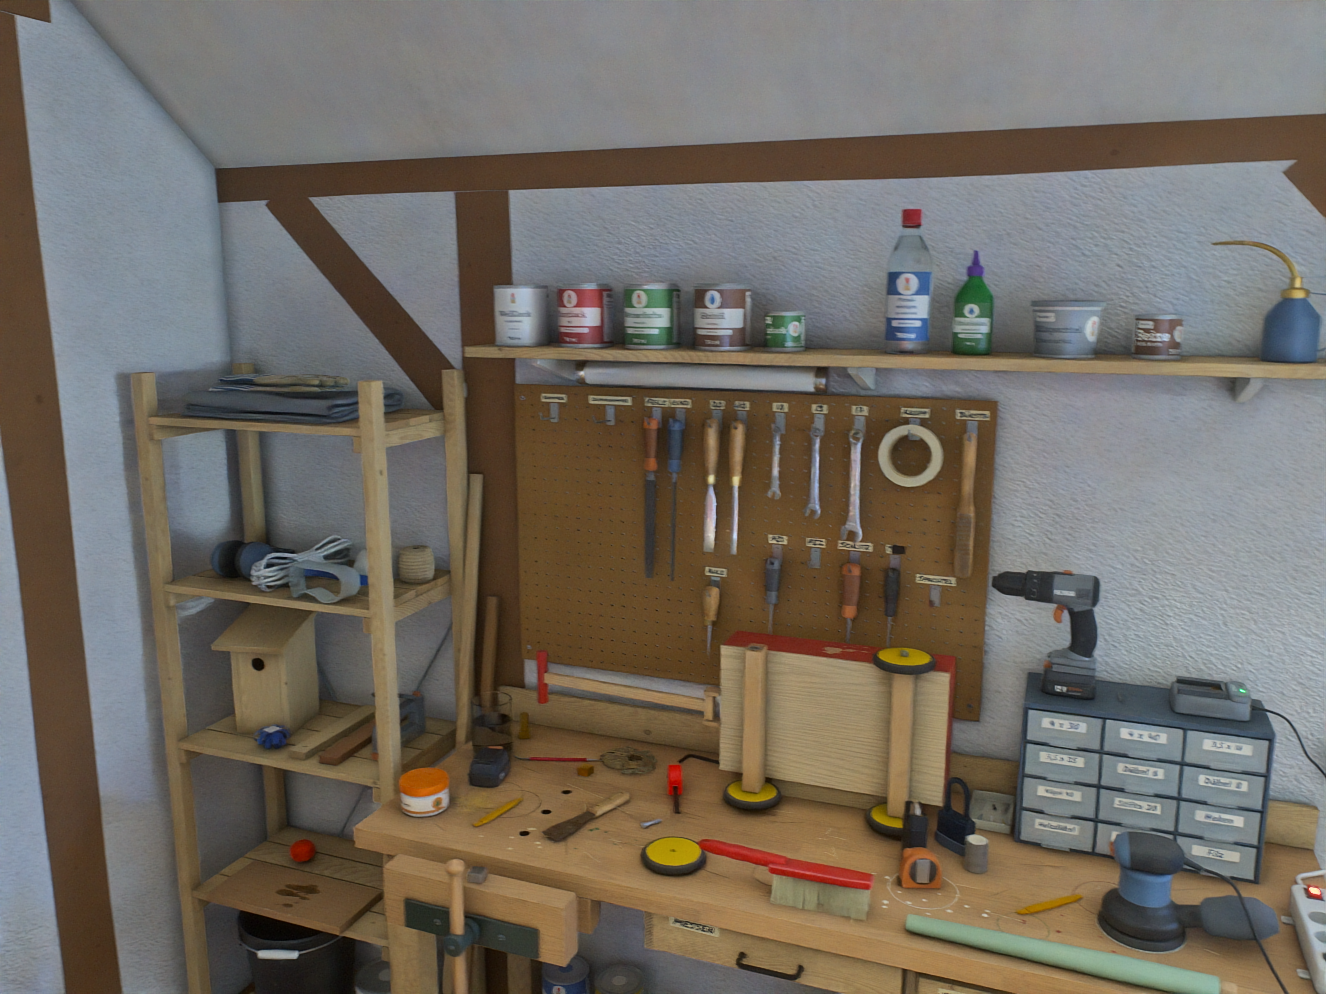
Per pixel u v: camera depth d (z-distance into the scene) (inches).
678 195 82.25
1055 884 68.91
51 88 81.64
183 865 95.76
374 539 81.84
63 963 87.88
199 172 95.66
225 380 88.74
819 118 75.98
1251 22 62.21
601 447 87.36
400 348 93.62
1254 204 68.69
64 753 86.62
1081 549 76.24
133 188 89.21
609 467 87.42
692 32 71.86
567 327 81.04
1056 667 72.83
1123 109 69.52
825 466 80.91
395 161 90.51
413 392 94.02
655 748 89.16
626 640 89.70
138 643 92.89
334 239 94.07
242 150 94.08
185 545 97.08
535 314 82.83
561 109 80.92
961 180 74.75
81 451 86.26
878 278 77.97
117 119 87.31
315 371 97.39
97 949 90.96
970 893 67.90
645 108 78.89
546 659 86.75
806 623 83.69
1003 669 79.75
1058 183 72.58
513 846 73.63
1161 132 69.79
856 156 76.94
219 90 87.78
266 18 79.50
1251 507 71.85
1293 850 73.02
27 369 81.29
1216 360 67.09
